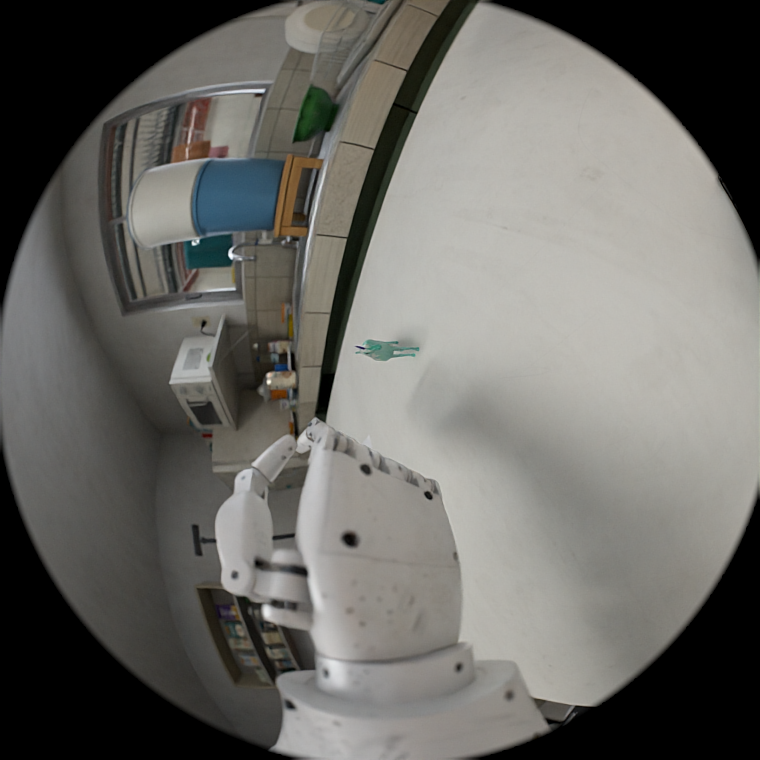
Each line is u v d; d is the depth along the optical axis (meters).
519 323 0.144
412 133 0.217
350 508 0.070
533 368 0.137
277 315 1.149
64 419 0.300
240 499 0.078
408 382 0.291
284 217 0.473
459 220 0.182
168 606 0.536
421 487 0.112
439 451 0.238
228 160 0.313
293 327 0.896
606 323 0.086
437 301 0.228
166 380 1.129
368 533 0.066
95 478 0.465
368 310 0.401
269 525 0.079
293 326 0.897
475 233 0.168
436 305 0.230
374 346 0.216
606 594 0.052
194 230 0.388
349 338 0.511
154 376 1.055
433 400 0.245
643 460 0.063
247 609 0.870
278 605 1.011
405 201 0.262
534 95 0.055
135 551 0.565
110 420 0.741
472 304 0.185
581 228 0.085
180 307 0.861
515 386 0.152
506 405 0.160
